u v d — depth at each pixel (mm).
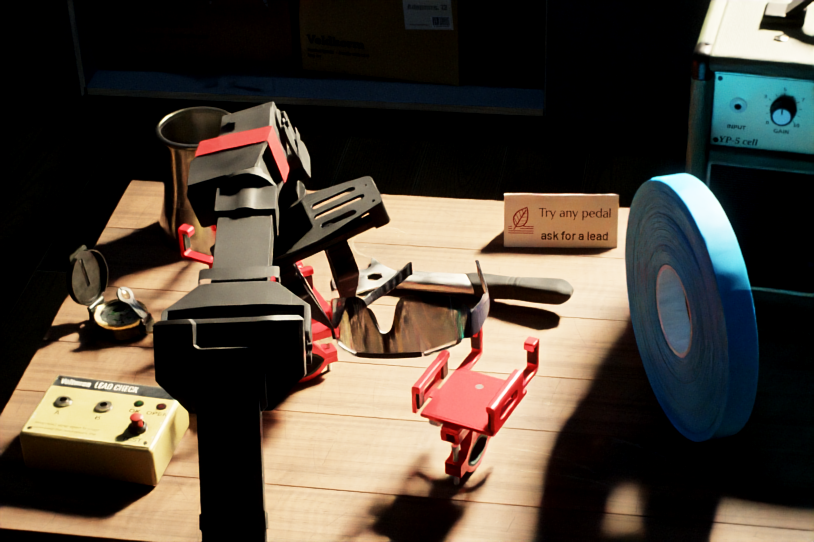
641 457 1674
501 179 3561
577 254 1951
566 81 3530
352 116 3745
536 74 3713
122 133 3785
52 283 3342
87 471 1679
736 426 1605
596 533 1594
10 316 3262
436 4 3595
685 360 1645
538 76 3706
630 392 1753
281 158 1448
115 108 3840
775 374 1765
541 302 1853
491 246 1972
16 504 1664
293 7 3760
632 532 1592
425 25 3628
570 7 3439
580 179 3547
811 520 1594
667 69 3476
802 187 1743
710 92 1709
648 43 3452
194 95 3727
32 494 1674
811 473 1644
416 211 2037
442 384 1778
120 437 1660
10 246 3452
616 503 1624
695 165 1751
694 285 1590
